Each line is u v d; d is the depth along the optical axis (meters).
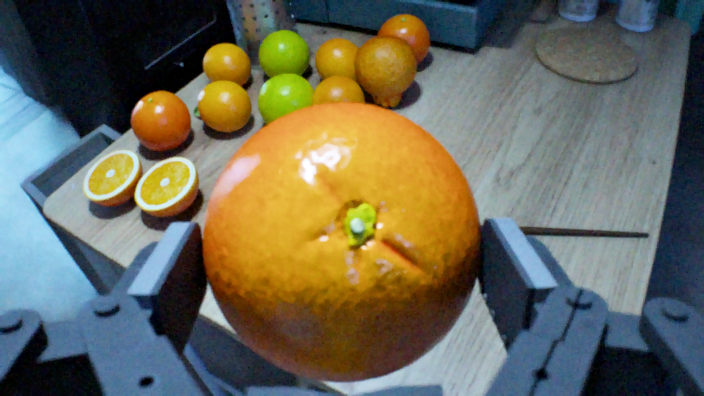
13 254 1.570
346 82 0.639
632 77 0.713
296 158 0.117
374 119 0.127
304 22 0.914
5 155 1.974
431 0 0.760
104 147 1.261
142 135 0.643
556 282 0.113
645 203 0.542
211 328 1.320
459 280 0.124
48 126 2.085
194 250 0.132
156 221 0.595
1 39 2.045
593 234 0.516
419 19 0.738
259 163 0.122
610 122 0.645
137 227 0.591
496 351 0.442
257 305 0.116
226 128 0.673
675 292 1.248
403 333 0.119
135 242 0.574
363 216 0.112
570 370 0.073
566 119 0.656
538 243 0.130
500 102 0.693
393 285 0.113
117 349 0.085
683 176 1.534
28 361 0.085
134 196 0.629
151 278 0.109
